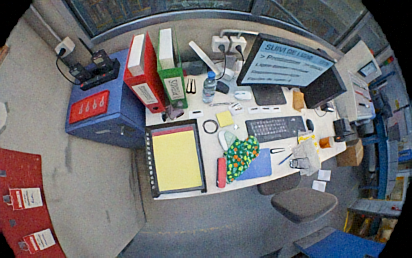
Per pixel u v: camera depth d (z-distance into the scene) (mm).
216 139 627
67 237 265
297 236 1137
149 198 1262
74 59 399
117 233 669
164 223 1212
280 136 614
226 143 582
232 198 1268
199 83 682
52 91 326
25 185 147
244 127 639
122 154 1052
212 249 1151
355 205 995
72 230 319
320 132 641
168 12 363
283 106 666
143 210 1213
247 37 530
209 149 618
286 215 515
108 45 432
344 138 502
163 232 1190
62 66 356
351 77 447
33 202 156
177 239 1176
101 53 326
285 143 625
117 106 434
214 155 614
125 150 1120
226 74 641
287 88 676
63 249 200
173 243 1164
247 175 585
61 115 409
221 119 635
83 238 362
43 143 288
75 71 336
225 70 640
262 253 1116
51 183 299
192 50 621
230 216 1231
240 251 1138
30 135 211
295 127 628
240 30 483
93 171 635
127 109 497
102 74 421
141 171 1313
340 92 370
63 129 425
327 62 313
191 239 1178
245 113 653
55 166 347
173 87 444
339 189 1234
